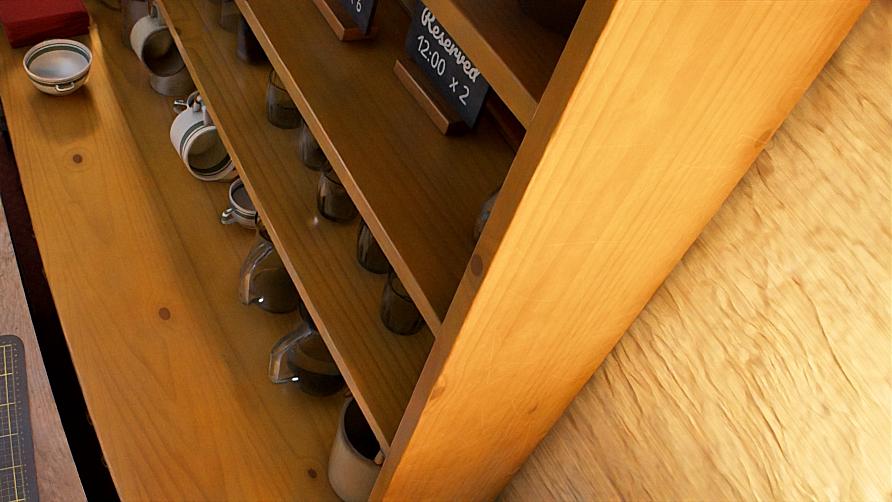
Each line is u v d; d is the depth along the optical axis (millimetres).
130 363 1043
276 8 709
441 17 441
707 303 655
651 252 600
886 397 534
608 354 786
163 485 965
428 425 647
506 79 410
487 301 505
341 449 960
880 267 508
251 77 944
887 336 519
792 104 510
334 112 648
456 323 523
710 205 586
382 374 763
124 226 1167
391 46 733
